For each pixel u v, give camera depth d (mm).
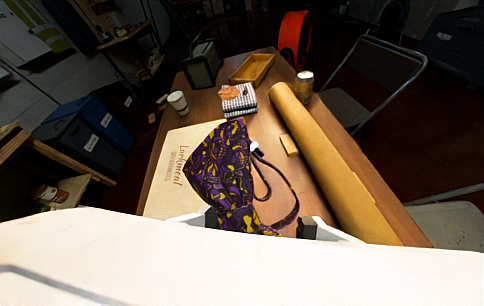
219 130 99
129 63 2872
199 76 801
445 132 1155
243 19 4855
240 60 997
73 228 53
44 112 1409
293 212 110
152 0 4364
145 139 1901
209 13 6183
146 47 3592
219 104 727
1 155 777
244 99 597
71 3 1843
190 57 712
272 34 3343
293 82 721
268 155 500
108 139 1630
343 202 304
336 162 349
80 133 1273
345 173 330
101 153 1449
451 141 1100
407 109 1374
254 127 588
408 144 1164
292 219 103
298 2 5036
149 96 2648
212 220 98
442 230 495
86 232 51
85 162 1374
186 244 51
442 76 1546
